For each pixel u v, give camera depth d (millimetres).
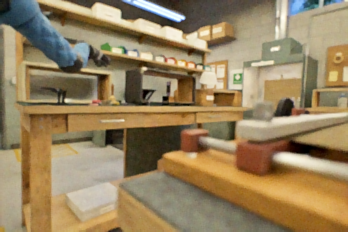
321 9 3112
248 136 164
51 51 651
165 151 2672
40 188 1022
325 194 132
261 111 172
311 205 117
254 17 3924
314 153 199
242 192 147
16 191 1986
